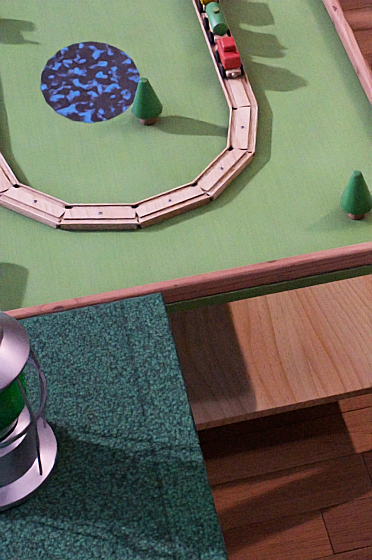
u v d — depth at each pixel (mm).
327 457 2184
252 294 1832
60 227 1912
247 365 2144
